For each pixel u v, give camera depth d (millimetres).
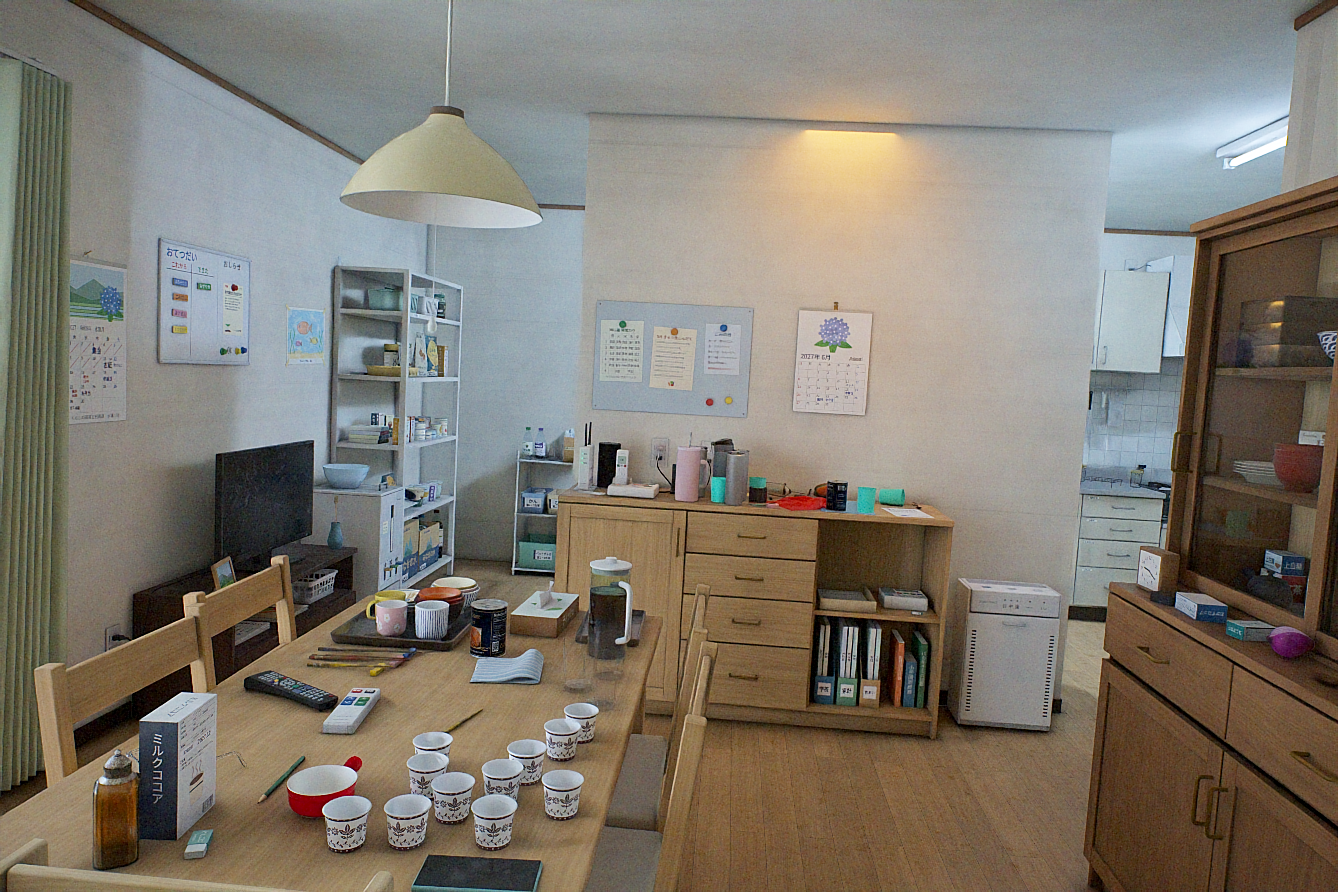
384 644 2102
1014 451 3936
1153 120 3614
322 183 4713
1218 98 3310
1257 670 1823
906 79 3292
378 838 1270
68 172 2736
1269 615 2081
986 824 2945
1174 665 2156
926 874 2623
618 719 1751
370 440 5025
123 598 3344
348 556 4330
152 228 3381
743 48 3071
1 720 2687
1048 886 2595
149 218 3360
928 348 3927
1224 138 3806
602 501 3631
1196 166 4285
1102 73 3120
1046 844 2836
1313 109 2506
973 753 3514
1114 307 5680
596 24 2929
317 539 4666
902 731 3672
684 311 3984
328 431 4959
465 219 1924
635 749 2296
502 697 1832
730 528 3603
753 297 3964
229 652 3381
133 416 3338
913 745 3559
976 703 3763
